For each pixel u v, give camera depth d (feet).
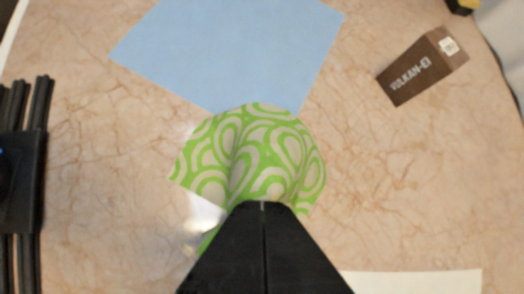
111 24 1.016
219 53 1.033
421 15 1.362
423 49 0.798
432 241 0.904
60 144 0.822
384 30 1.241
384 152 0.998
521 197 1.055
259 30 1.102
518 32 1.199
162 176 0.846
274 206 0.397
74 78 0.911
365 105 1.057
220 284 0.252
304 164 0.728
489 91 1.261
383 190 0.944
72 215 0.756
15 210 0.649
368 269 0.838
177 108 0.932
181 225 0.805
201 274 0.264
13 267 0.652
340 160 0.958
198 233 0.805
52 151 0.809
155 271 0.746
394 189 0.952
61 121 0.849
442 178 1.004
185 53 1.011
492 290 0.863
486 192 1.022
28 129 0.756
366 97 1.072
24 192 0.673
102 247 0.741
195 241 0.795
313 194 0.874
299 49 1.097
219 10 1.112
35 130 0.741
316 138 0.972
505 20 1.249
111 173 0.822
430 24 1.349
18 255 0.623
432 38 0.764
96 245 0.740
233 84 0.994
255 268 0.276
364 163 0.968
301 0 1.212
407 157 1.008
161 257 0.763
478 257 0.907
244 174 0.541
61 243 0.719
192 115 0.931
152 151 0.868
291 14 1.166
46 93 0.829
